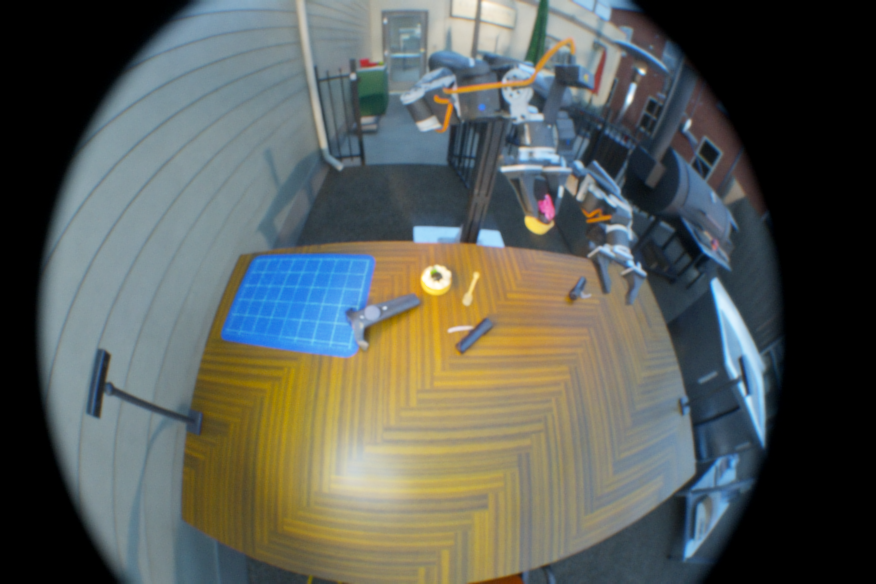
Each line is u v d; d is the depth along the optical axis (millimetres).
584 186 431
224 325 571
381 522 386
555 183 303
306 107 1457
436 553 356
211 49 348
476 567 337
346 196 2001
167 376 578
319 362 534
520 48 2968
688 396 687
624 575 612
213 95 523
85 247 188
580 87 159
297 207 1673
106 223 252
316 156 1886
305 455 440
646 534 714
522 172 257
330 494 407
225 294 624
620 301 632
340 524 380
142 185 360
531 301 617
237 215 972
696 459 703
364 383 515
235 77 592
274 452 437
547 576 390
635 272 340
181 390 644
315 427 468
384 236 1741
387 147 2516
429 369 531
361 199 1971
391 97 4001
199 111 491
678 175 709
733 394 391
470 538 369
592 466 416
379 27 2820
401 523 386
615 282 670
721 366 435
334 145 2327
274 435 454
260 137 996
